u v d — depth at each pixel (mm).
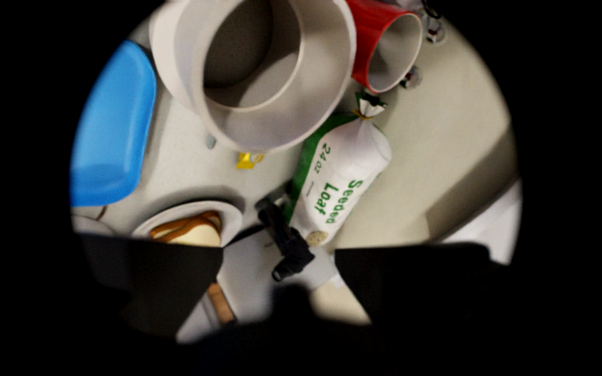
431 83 289
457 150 287
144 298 56
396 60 202
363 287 95
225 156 273
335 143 269
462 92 257
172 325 69
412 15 142
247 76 208
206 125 98
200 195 300
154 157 213
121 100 152
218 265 115
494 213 217
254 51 192
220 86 200
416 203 366
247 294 385
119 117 161
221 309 1164
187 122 208
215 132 103
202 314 1085
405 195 381
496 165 246
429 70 285
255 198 392
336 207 335
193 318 1056
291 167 384
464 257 59
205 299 1144
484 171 262
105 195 192
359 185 296
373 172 281
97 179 185
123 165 194
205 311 1067
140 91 156
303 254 350
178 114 196
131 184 200
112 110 152
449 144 294
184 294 79
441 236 340
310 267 447
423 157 334
